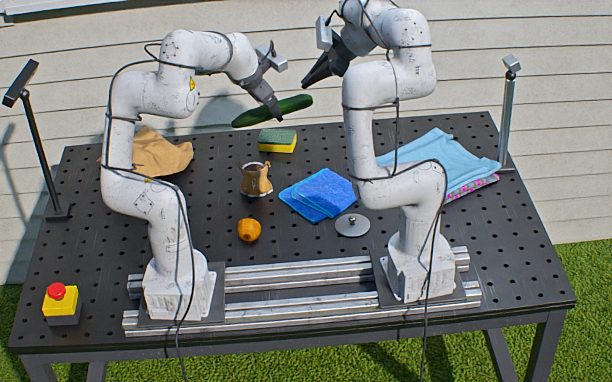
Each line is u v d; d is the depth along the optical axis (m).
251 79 1.618
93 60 2.195
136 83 1.388
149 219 1.421
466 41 2.220
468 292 1.548
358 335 1.588
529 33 2.212
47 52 2.171
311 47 2.211
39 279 1.702
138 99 1.387
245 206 1.879
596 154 2.505
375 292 1.566
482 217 1.796
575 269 2.643
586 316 2.459
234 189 1.936
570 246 2.741
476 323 1.594
